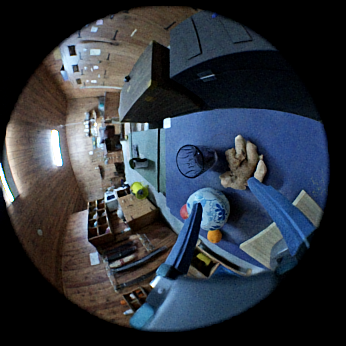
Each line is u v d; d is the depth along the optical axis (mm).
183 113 933
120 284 472
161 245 1407
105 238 1214
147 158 791
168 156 396
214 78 226
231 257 635
